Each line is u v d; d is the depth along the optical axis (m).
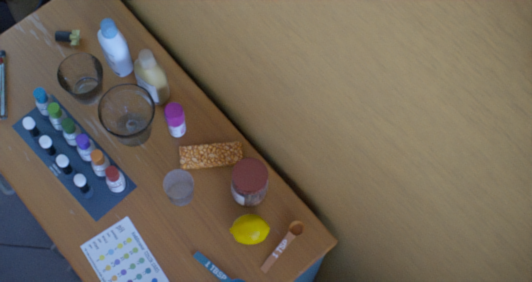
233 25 1.196
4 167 1.469
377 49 0.853
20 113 1.513
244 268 1.388
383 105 0.933
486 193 0.859
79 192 1.444
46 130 1.494
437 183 0.948
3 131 1.499
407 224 1.125
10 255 2.207
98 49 1.568
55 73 1.547
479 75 0.719
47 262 2.197
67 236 1.415
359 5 0.823
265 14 1.059
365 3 0.810
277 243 1.406
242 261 1.393
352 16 0.852
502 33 0.649
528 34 0.622
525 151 0.737
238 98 1.433
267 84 1.243
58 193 1.448
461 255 1.032
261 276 1.382
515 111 0.708
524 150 0.738
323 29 0.936
